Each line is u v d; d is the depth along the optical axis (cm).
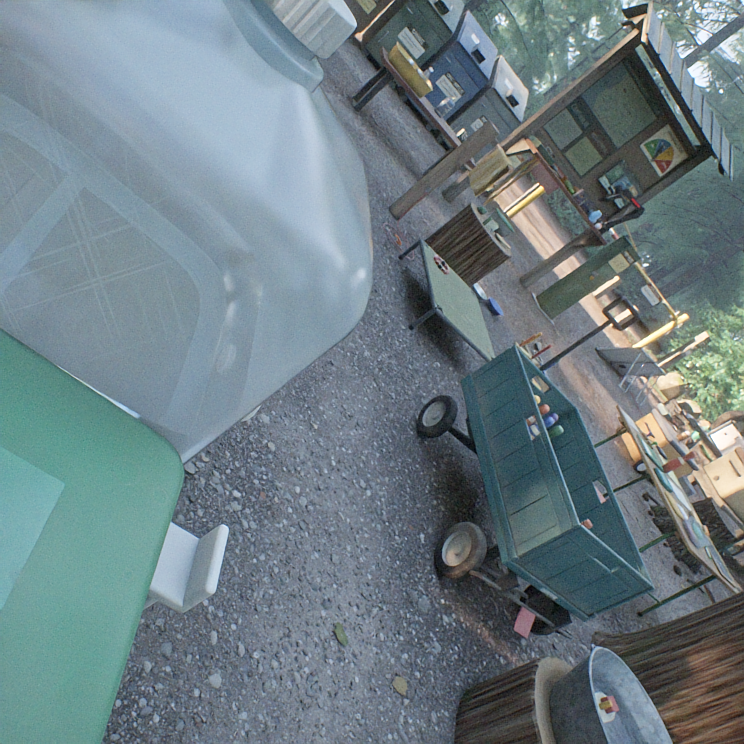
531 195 923.7
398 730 159.9
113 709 110.1
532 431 257.7
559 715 164.2
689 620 260.8
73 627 19.7
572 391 568.5
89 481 23.1
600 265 656.3
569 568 204.5
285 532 169.6
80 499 22.4
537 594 232.4
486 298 489.9
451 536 220.5
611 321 263.3
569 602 217.4
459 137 579.2
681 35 2452.0
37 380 23.9
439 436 285.0
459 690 188.6
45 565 20.1
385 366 282.5
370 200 418.6
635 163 610.6
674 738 229.0
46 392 23.9
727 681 227.2
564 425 281.3
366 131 527.3
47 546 20.5
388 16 739.3
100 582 21.2
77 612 20.1
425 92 528.4
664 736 180.0
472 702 181.2
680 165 612.6
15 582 19.1
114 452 24.7
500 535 208.0
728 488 611.1
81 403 24.8
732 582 325.4
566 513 195.3
